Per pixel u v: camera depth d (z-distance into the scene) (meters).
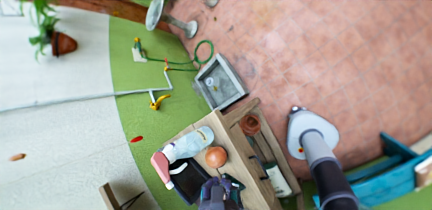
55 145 0.226
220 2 1.070
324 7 0.520
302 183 0.834
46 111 0.233
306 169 0.815
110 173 0.362
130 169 0.440
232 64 1.148
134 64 0.783
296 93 0.822
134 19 1.127
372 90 0.418
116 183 0.357
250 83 1.068
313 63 0.694
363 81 0.460
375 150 0.403
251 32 0.956
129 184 0.396
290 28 0.740
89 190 0.256
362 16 0.350
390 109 0.321
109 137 0.441
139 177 0.449
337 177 0.225
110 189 0.305
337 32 0.518
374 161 0.394
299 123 0.643
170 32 1.532
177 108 0.901
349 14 0.413
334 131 0.499
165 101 0.847
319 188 0.255
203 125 0.375
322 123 0.547
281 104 0.917
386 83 0.331
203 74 1.236
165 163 0.213
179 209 0.478
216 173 0.381
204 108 1.162
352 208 0.117
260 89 1.017
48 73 0.271
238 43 1.061
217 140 0.348
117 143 0.458
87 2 0.630
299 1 0.625
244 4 0.921
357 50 0.450
